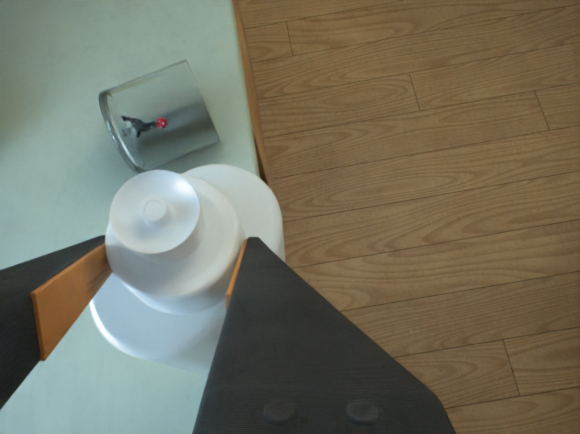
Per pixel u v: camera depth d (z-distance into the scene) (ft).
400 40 5.178
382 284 4.363
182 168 1.569
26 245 1.522
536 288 4.257
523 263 4.335
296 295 0.365
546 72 4.931
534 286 4.264
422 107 4.904
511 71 4.963
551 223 4.432
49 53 1.754
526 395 3.991
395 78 5.034
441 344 4.164
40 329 0.384
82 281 0.461
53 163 1.609
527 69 4.957
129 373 1.375
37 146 1.634
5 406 1.370
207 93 1.653
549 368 4.044
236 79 1.663
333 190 4.686
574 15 5.122
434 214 4.537
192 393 1.345
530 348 4.104
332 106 4.981
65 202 1.560
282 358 0.269
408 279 4.361
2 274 0.407
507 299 4.245
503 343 4.132
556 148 4.661
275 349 0.279
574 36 5.041
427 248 4.439
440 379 4.076
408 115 4.887
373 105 4.951
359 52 5.167
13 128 1.663
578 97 4.816
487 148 4.712
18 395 1.377
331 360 0.267
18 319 0.357
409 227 4.514
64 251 0.479
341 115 4.941
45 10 1.819
